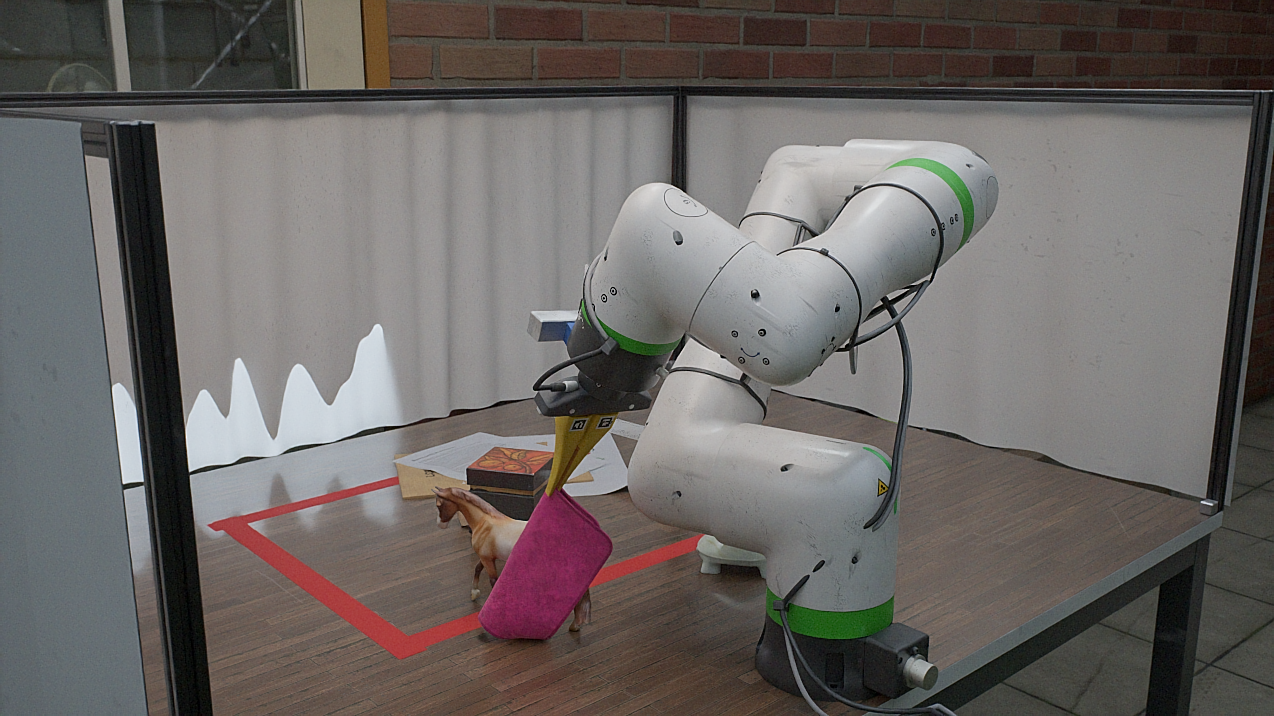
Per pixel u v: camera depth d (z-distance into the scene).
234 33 4.112
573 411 1.170
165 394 0.647
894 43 3.006
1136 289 1.783
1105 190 1.784
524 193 2.235
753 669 1.256
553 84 2.344
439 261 2.119
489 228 2.194
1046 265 1.899
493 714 1.169
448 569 1.512
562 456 1.228
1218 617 3.017
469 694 1.207
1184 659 1.740
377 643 1.315
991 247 1.953
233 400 1.922
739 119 2.345
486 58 2.233
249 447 1.959
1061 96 1.783
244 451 1.959
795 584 1.188
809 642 1.193
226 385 1.899
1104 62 3.685
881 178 1.257
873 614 1.190
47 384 0.696
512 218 2.231
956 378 2.058
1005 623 1.360
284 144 1.900
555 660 1.276
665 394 1.320
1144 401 1.802
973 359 2.014
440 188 2.094
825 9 2.817
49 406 0.700
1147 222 1.756
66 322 0.672
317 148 1.929
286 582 1.474
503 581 1.300
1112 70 3.725
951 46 3.162
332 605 1.409
